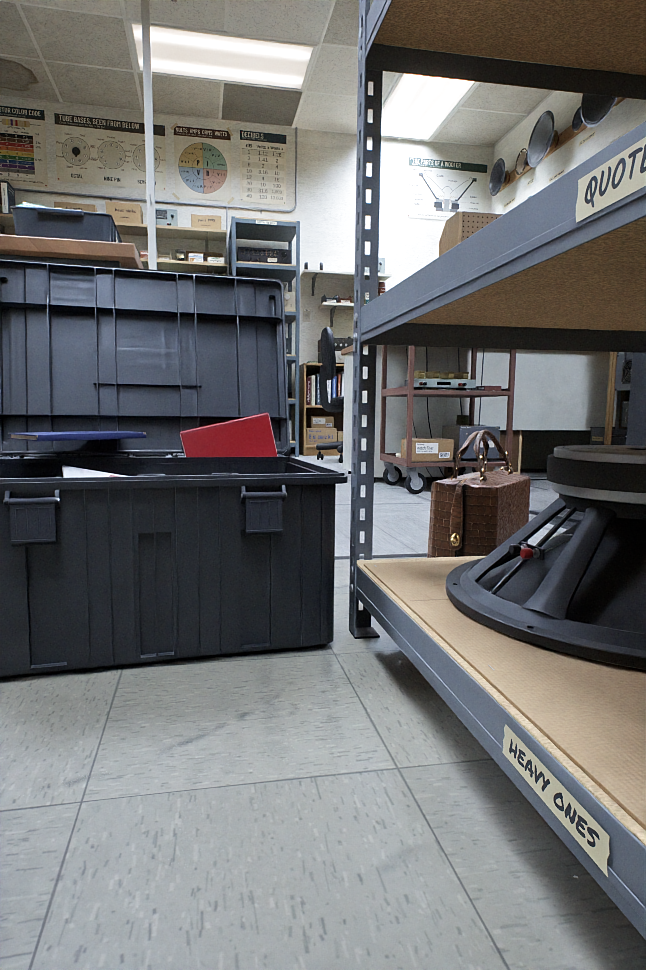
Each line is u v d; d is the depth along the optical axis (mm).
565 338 1044
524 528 788
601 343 1057
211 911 454
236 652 928
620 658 584
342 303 5310
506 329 1022
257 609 920
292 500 904
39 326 1179
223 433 1220
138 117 5047
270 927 440
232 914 451
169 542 873
